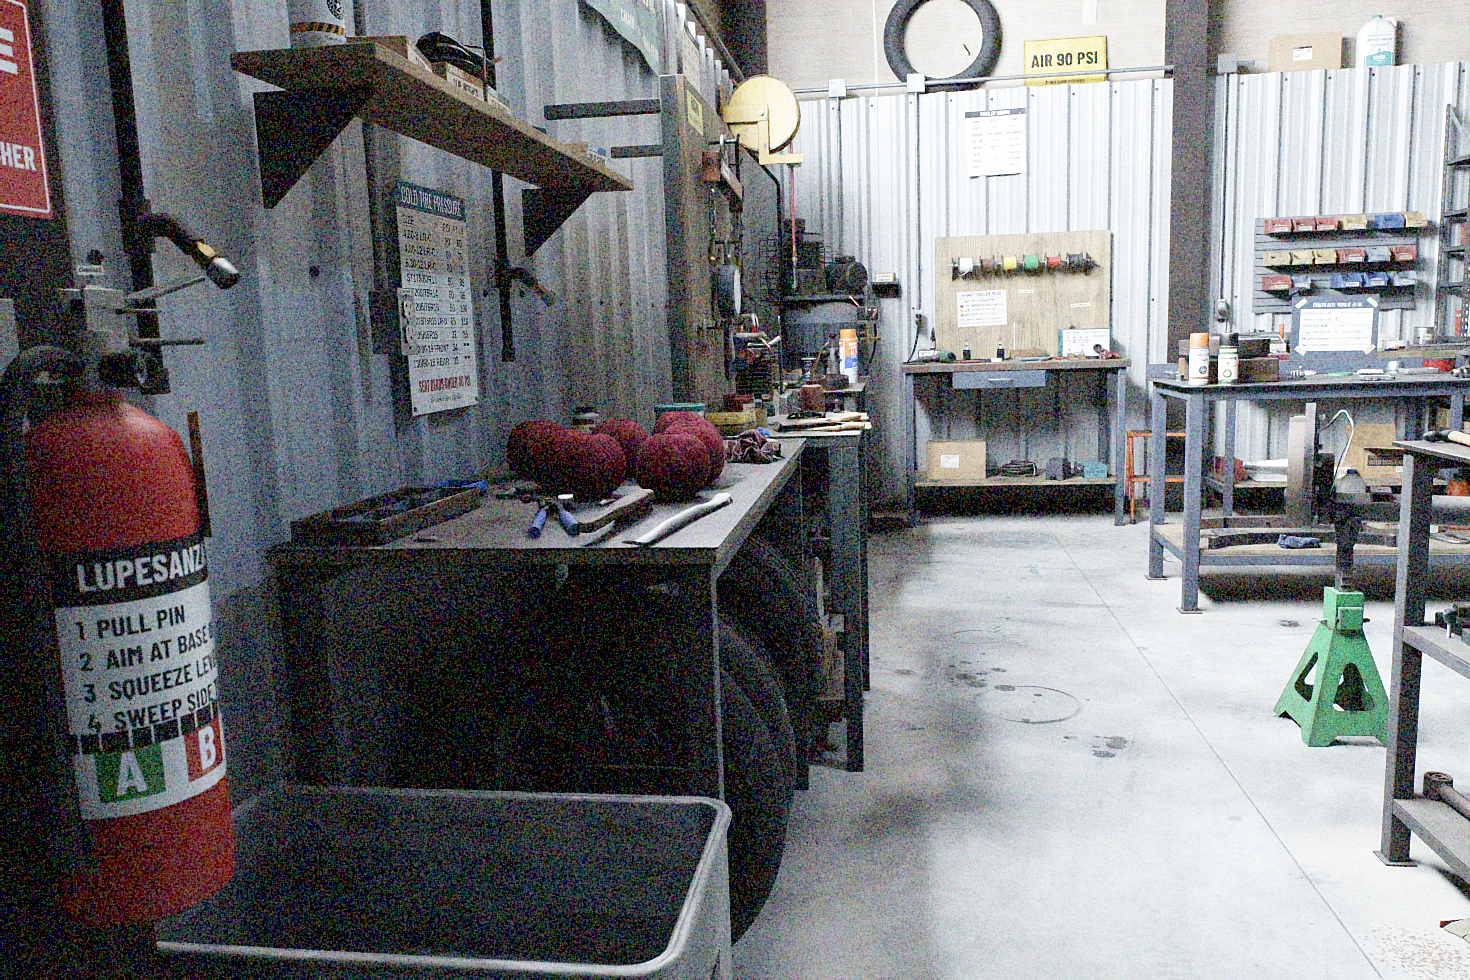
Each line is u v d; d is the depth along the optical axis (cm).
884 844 235.3
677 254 260.6
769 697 182.8
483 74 172.6
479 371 226.6
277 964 99.6
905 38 635.6
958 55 632.9
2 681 81.7
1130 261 623.3
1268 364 403.6
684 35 433.6
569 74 289.9
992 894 213.2
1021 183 622.7
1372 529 435.0
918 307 639.0
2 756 81.6
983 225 629.1
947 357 595.7
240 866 130.2
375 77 136.6
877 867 225.4
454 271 206.3
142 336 116.3
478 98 158.8
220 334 139.7
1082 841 233.5
